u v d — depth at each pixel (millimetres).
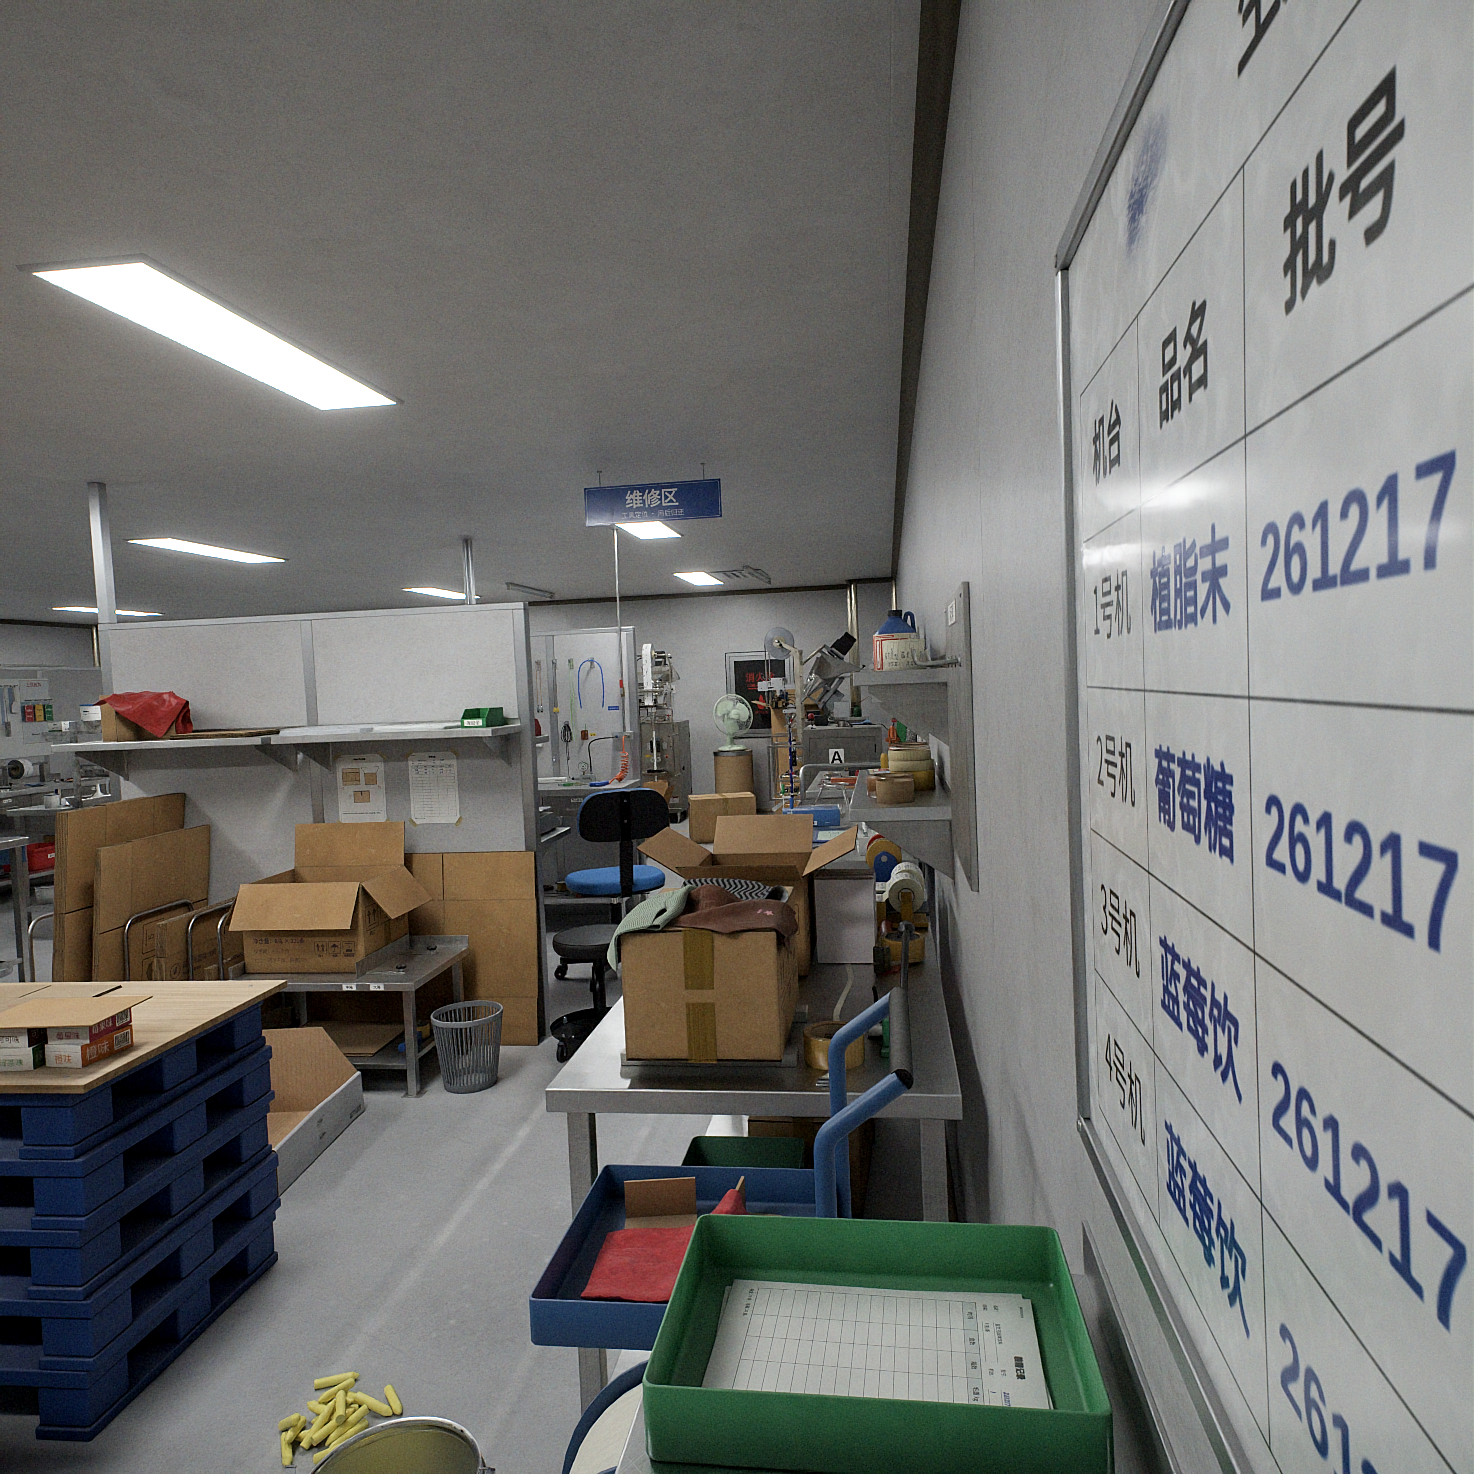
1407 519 252
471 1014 3946
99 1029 2153
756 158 1925
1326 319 293
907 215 2191
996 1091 1450
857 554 8289
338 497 5011
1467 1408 243
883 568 9488
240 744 4092
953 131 1620
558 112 1747
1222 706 392
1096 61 603
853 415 3843
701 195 2060
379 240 2206
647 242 2266
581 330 2803
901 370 3301
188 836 4322
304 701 4389
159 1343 2349
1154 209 466
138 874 4048
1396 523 257
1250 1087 379
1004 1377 651
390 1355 2300
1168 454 454
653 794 4930
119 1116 2201
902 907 2608
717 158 1919
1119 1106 606
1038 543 875
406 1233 2807
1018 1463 570
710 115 1774
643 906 1819
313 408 3458
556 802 6095
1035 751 936
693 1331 714
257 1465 2000
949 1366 663
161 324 2625
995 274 1122
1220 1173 419
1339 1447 316
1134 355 508
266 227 2129
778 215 2163
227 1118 2513
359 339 2808
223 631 4423
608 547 7218
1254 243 346
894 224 2231
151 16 1476
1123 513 541
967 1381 649
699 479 4928
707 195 2061
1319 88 295
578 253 2308
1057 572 785
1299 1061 332
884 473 4981
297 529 5913
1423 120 241
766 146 1884
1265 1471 384
